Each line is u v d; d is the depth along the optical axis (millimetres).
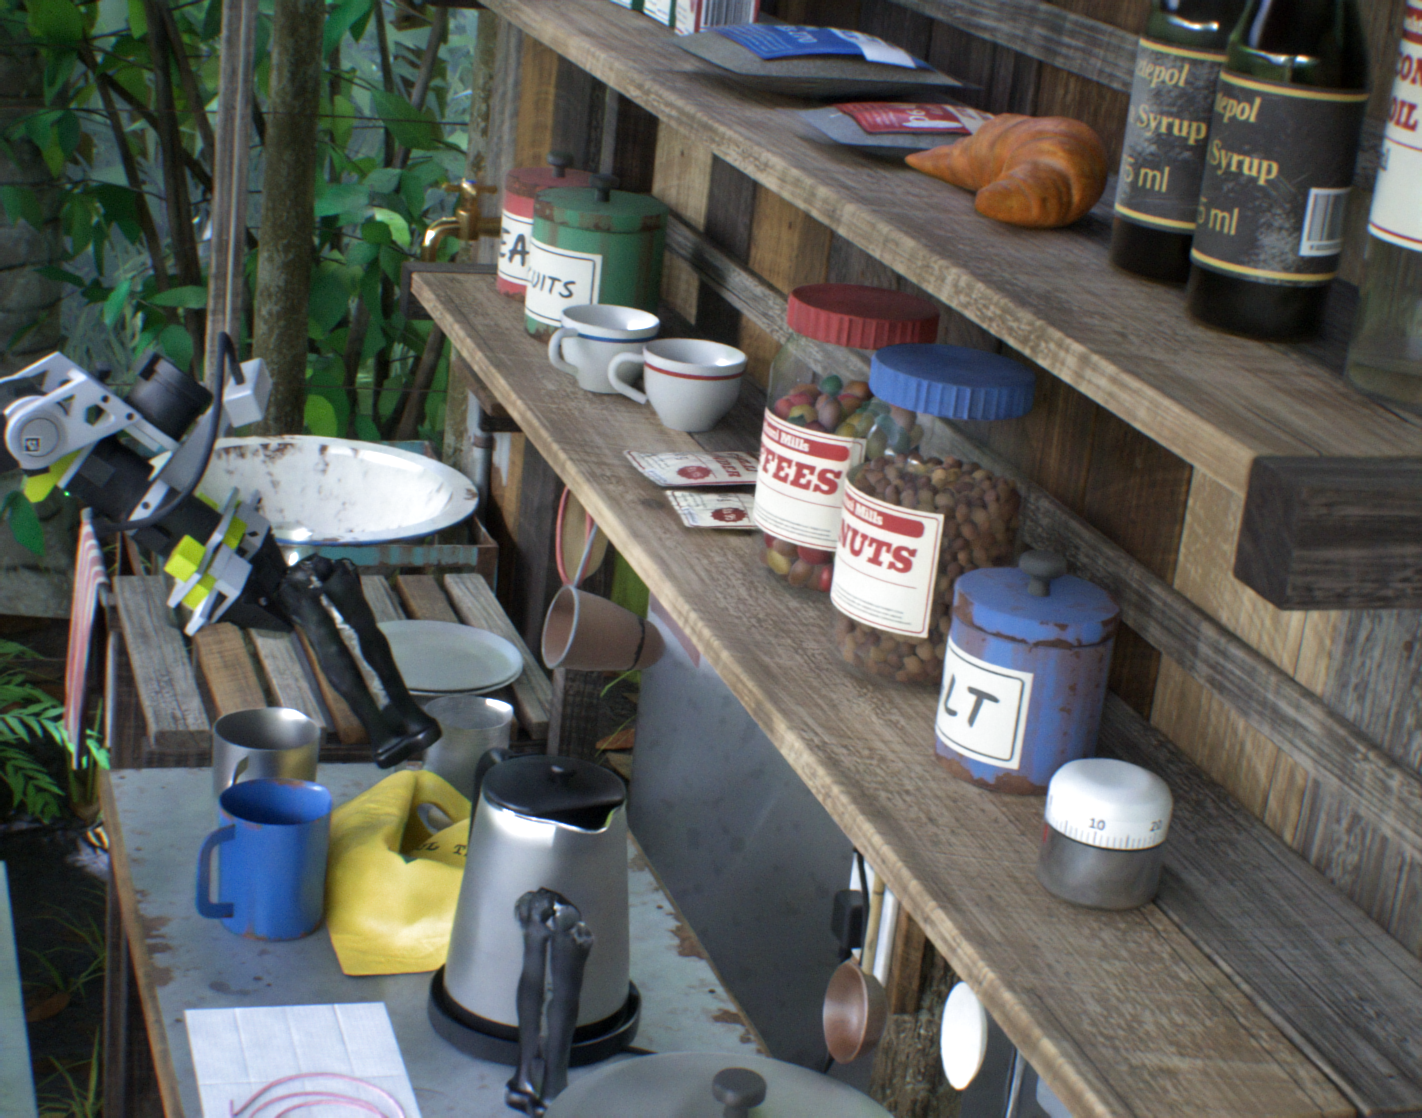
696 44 1696
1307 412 1029
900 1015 2081
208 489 3408
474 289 2366
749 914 3344
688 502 1794
